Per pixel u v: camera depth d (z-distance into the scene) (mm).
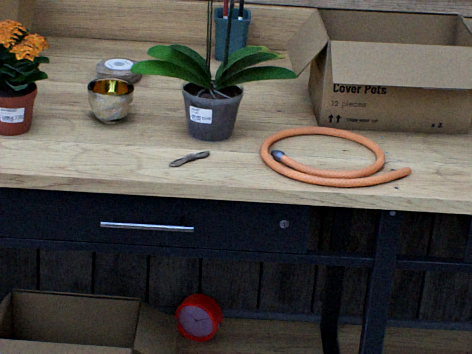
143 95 2486
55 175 2139
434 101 2385
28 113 2267
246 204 2217
